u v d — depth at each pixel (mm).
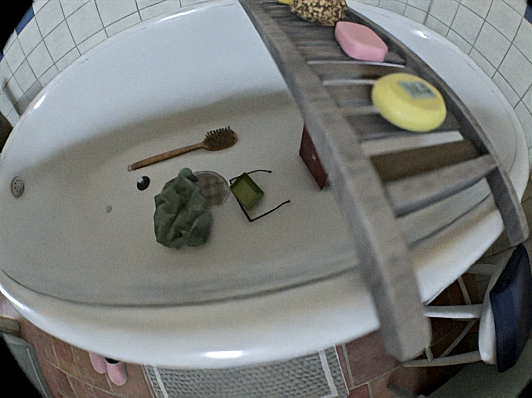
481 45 320
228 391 489
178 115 683
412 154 145
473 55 379
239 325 105
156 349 92
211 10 405
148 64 482
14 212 241
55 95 337
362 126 154
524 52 153
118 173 646
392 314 86
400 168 139
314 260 485
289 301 118
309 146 591
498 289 225
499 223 133
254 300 124
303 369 542
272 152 694
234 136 680
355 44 186
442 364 345
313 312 110
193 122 719
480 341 210
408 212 145
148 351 91
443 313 367
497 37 232
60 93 350
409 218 508
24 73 201
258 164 673
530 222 296
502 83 310
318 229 584
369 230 104
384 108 140
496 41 246
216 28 461
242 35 504
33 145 335
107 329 92
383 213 108
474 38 333
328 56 205
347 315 108
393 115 138
